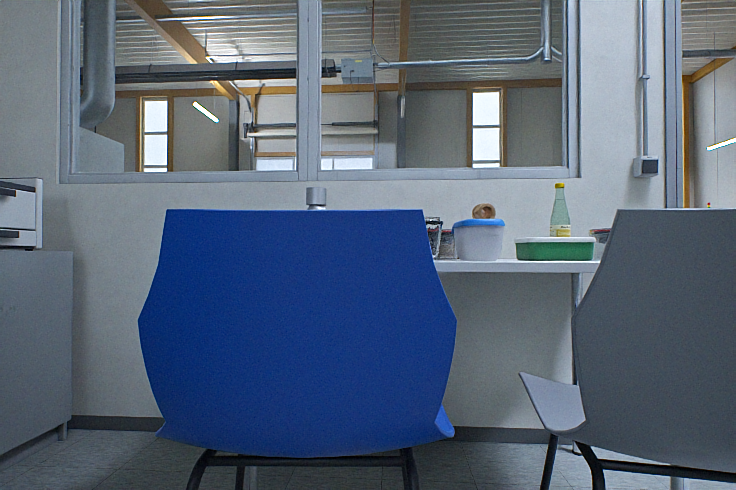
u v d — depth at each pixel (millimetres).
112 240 1834
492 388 1712
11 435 1459
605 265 556
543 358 1699
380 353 551
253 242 525
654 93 1681
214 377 554
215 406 563
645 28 1658
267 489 1363
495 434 1704
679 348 530
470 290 1723
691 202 13558
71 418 1833
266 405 554
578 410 791
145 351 571
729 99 12121
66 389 1703
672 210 515
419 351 559
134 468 1497
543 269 999
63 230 1851
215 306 543
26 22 1876
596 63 1699
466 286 1724
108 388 1827
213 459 660
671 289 526
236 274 534
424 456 1588
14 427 1470
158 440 1722
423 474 1457
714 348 518
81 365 1837
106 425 1821
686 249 515
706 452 548
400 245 540
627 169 1685
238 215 521
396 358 555
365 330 545
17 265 1482
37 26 1872
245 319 540
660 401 545
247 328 542
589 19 1703
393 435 586
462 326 1723
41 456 1585
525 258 1216
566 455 1597
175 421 589
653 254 530
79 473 1462
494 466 1513
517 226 1713
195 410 571
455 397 1722
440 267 1016
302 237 522
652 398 548
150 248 1822
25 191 1537
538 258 1178
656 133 1679
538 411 745
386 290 543
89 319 1837
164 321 557
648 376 545
